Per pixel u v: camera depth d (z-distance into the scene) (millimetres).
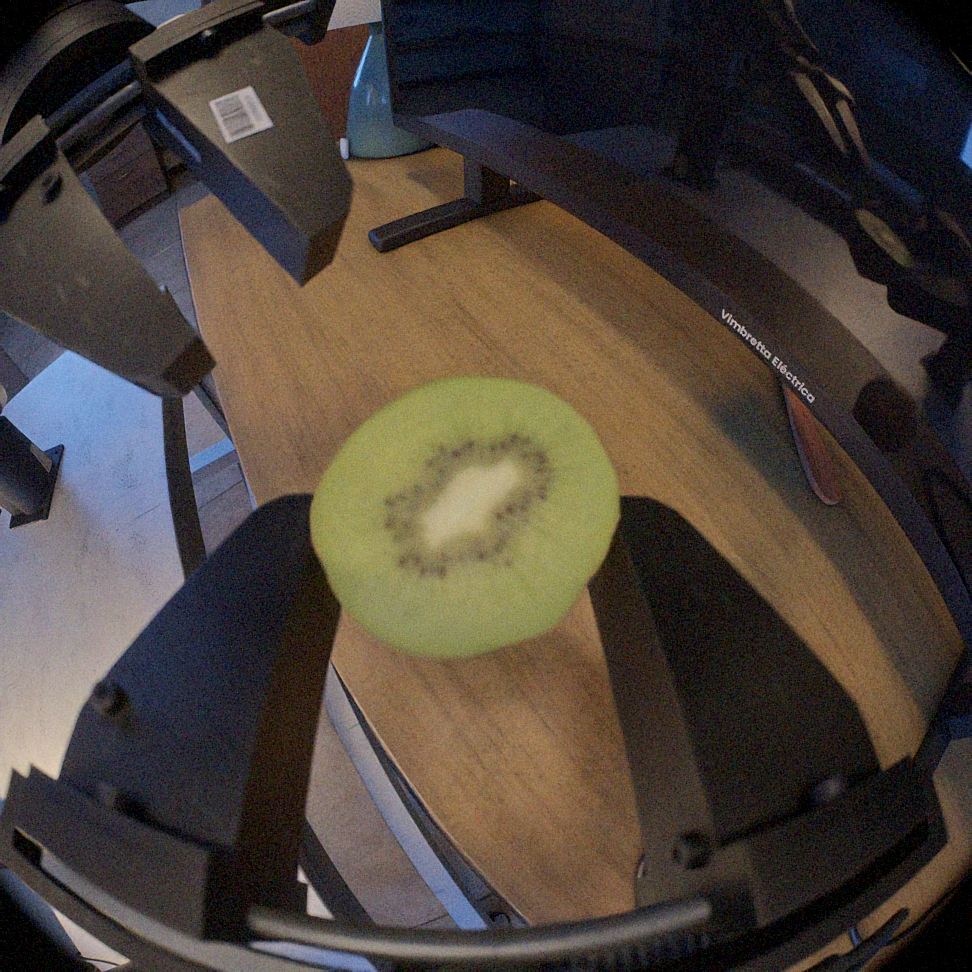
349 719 520
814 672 54
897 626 161
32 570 266
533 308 263
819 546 188
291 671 63
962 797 88
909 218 72
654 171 157
